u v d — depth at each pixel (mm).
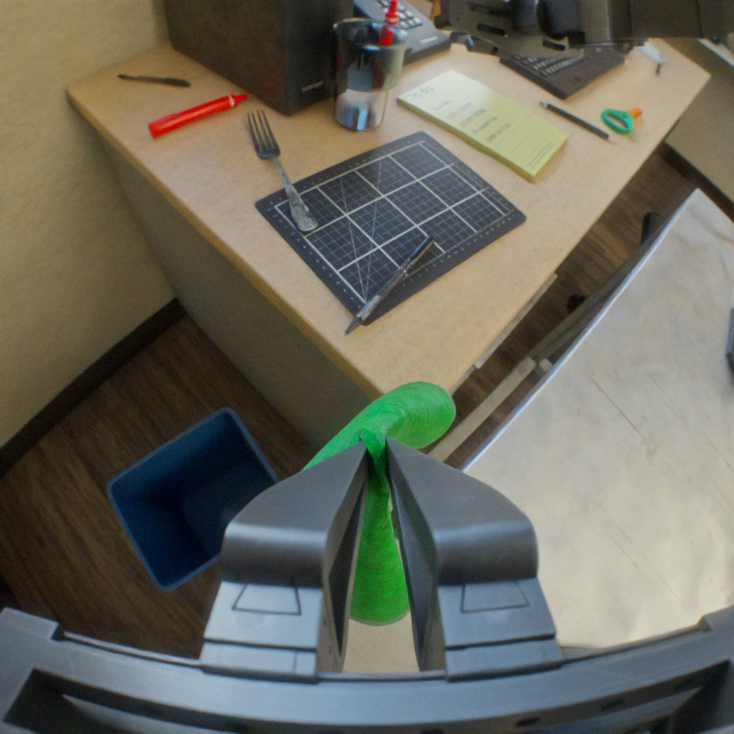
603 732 55
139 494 724
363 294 343
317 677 54
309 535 69
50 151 485
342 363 334
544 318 1286
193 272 639
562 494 284
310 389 569
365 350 326
